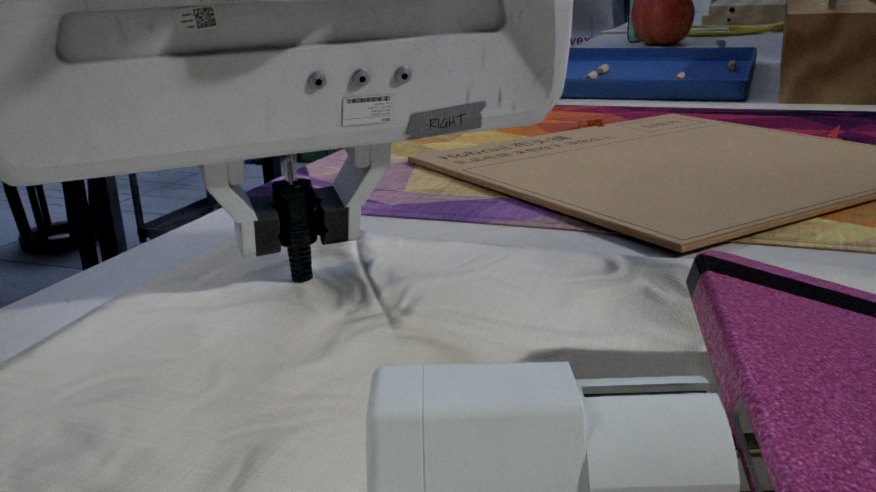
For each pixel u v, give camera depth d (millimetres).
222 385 249
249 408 235
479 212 412
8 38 234
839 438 151
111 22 244
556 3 287
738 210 380
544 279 321
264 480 202
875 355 193
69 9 236
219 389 247
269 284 329
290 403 236
